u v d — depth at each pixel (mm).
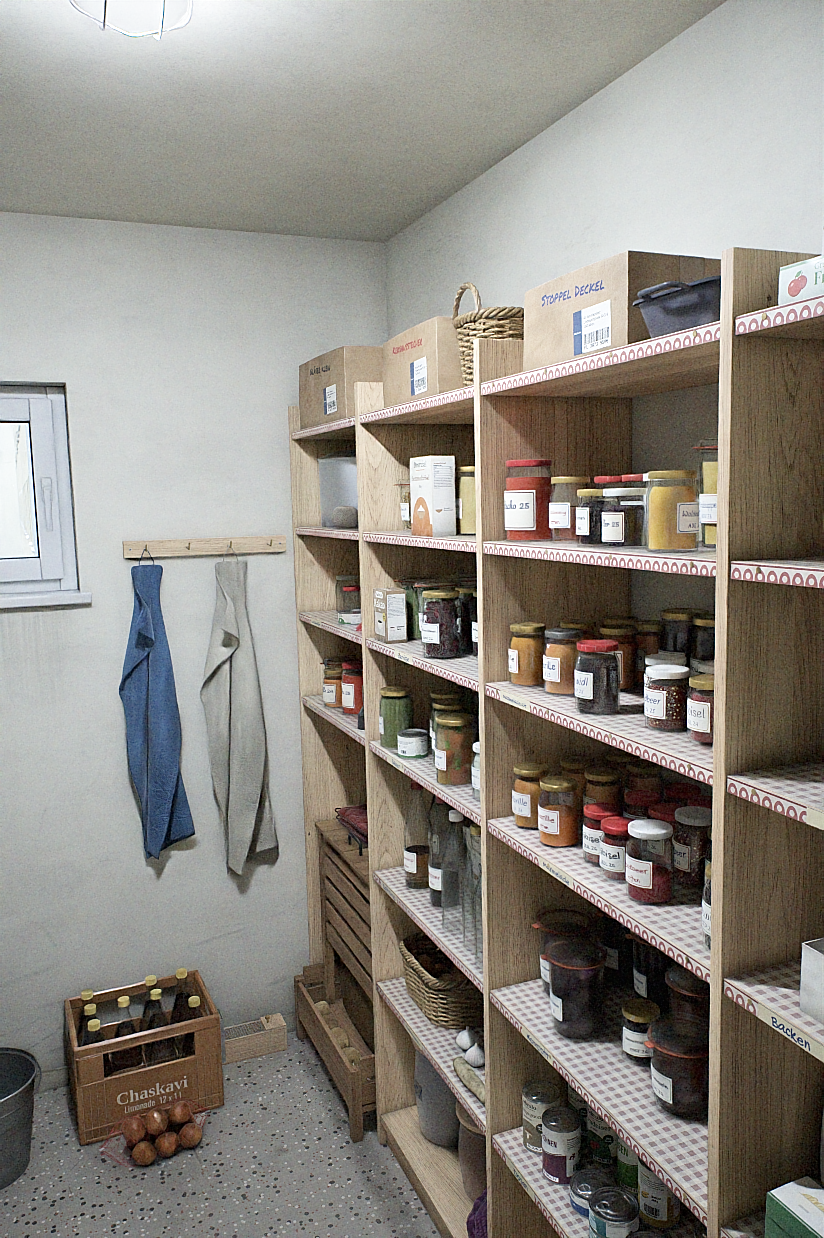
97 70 1796
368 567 2454
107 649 2873
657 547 1358
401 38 1697
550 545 1619
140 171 2347
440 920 2244
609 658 1557
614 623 1855
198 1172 2563
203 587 2960
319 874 3179
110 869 2946
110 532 2840
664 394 1816
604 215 1955
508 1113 1975
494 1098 1958
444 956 2615
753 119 1560
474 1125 2254
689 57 1690
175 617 2938
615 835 1586
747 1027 1282
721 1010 1261
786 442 1201
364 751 3193
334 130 2114
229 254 2883
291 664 3093
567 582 1892
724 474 1181
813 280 1080
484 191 2422
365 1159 2596
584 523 1531
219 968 3112
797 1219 1191
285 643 3078
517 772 1820
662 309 1314
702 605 1757
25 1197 2490
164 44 1700
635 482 1920
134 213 2687
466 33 1685
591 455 1882
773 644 1228
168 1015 3032
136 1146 2587
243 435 2956
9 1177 2530
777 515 1208
